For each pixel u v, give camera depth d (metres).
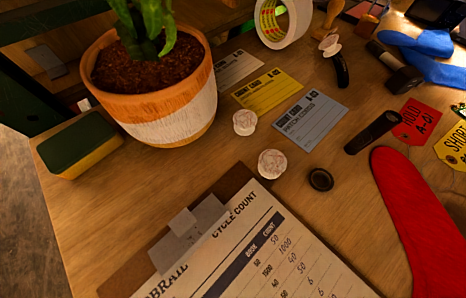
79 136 0.257
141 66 0.197
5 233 1.029
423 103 0.315
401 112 0.306
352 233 0.218
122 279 0.197
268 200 0.234
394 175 0.248
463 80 0.337
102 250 0.214
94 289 0.196
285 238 0.212
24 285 0.907
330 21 0.392
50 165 0.235
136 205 0.239
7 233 1.028
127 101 0.167
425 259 0.199
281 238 0.212
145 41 0.181
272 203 0.232
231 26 0.549
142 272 0.200
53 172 0.231
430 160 0.262
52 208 0.239
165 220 0.229
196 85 0.187
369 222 0.223
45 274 0.928
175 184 0.252
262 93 0.333
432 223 0.217
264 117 0.308
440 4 0.405
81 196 0.246
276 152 0.246
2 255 0.974
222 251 0.207
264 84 0.345
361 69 0.363
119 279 0.197
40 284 0.908
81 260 0.209
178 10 0.540
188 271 0.198
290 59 0.383
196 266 0.200
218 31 0.531
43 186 0.254
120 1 0.138
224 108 0.319
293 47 0.404
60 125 0.308
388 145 0.276
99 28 0.420
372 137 0.224
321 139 0.282
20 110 0.292
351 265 0.199
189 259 0.204
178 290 0.190
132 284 0.195
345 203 0.235
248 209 0.229
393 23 0.444
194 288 0.191
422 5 0.427
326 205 0.234
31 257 0.967
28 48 0.369
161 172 0.261
